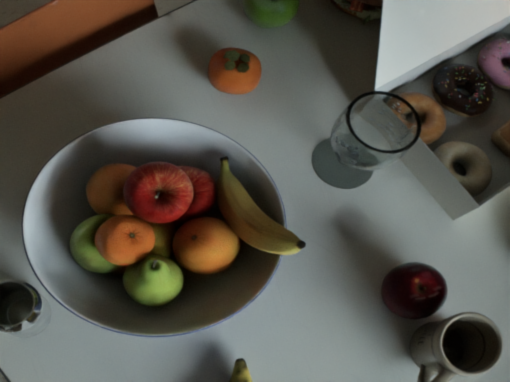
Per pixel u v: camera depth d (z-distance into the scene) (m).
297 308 0.809
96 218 0.744
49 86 0.875
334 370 0.793
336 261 0.822
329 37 0.890
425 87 0.873
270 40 0.889
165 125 0.769
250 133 0.858
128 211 0.757
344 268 0.820
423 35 0.750
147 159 0.807
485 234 0.828
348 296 0.812
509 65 0.881
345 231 0.830
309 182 0.844
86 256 0.740
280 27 0.893
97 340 0.803
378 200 0.838
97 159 0.795
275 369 0.794
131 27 0.945
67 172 0.783
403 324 0.804
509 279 0.815
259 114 0.864
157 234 0.764
